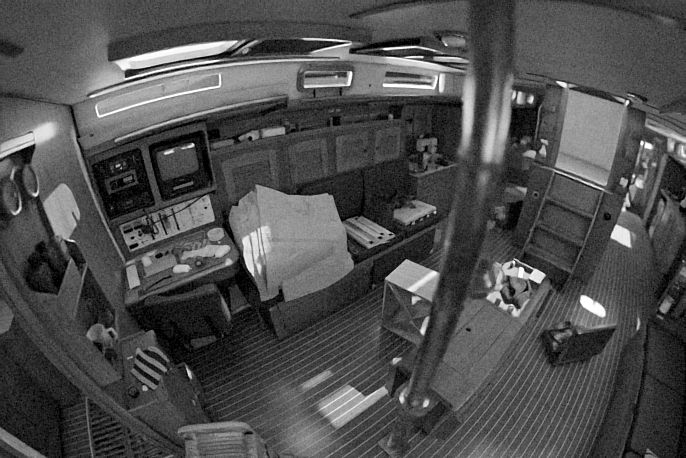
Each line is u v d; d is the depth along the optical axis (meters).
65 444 0.736
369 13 0.629
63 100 0.670
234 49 0.978
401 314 2.011
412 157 3.320
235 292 2.146
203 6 0.415
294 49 1.103
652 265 2.362
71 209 0.774
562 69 1.042
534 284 1.319
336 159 2.380
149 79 1.065
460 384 0.899
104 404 0.531
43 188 0.535
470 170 0.409
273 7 0.533
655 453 0.432
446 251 0.514
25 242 0.375
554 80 1.563
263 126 2.074
